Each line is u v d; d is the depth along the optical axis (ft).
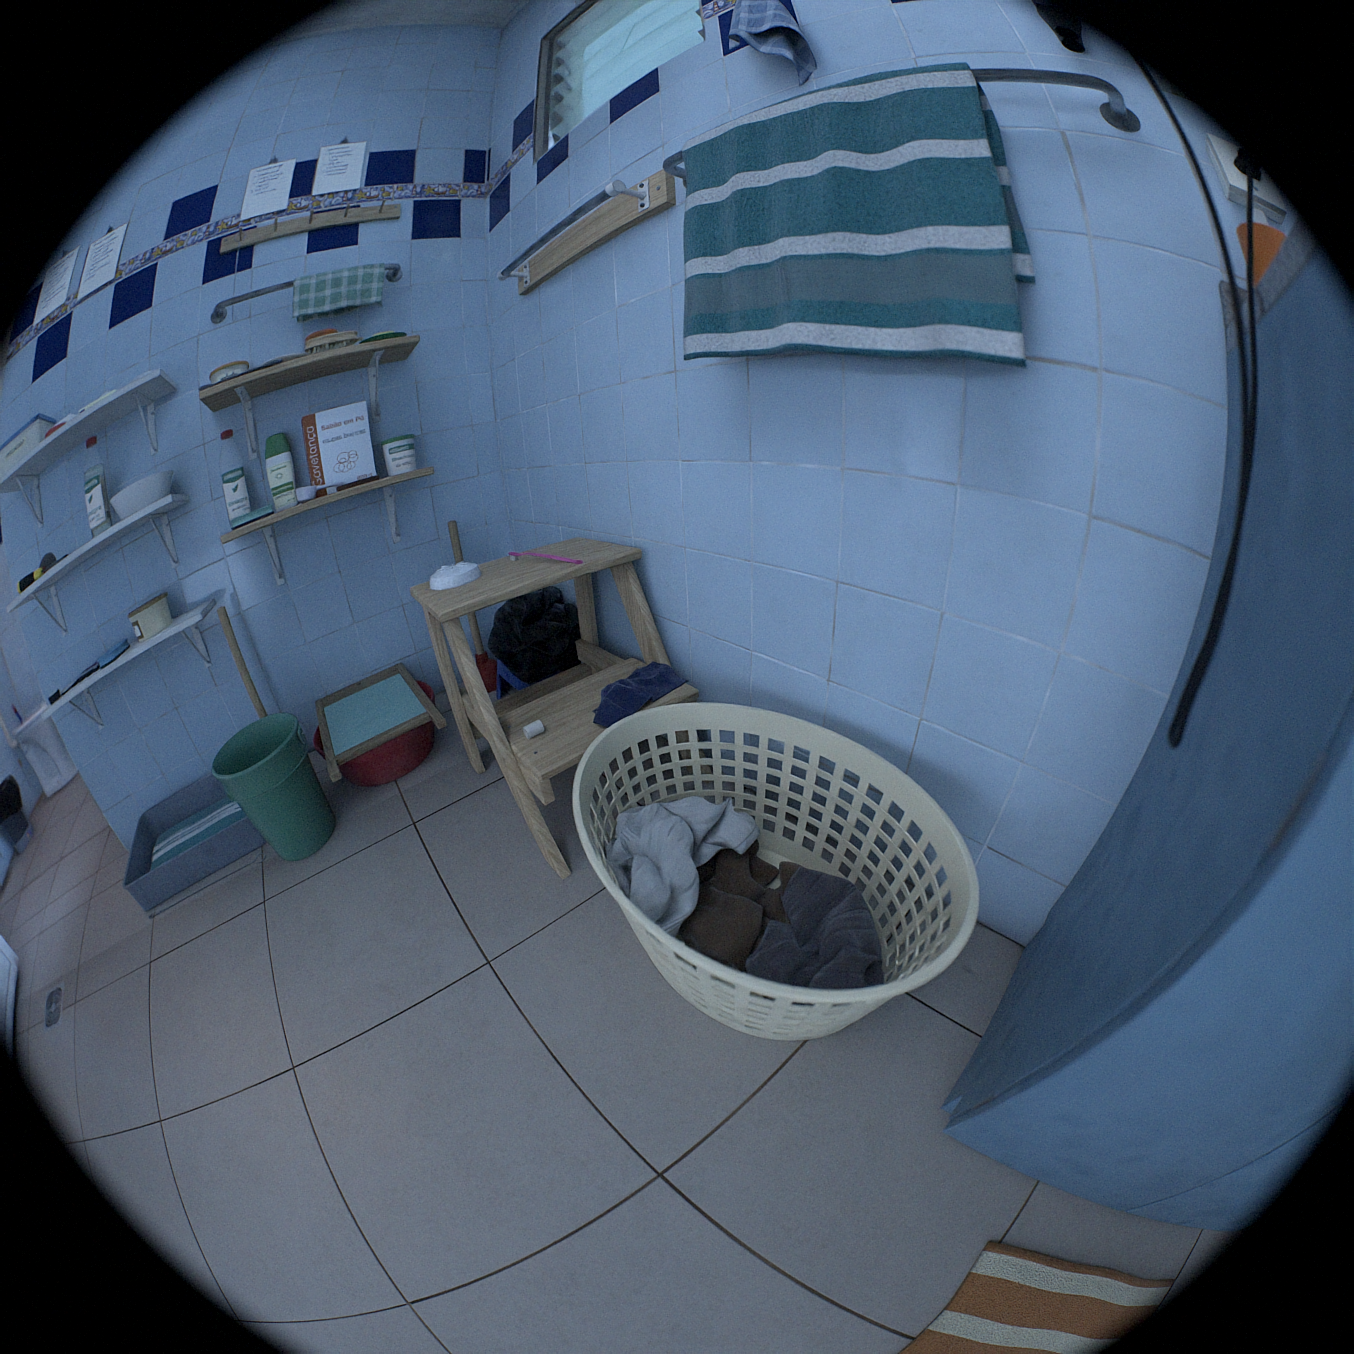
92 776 1.704
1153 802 0.902
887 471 1.609
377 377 2.664
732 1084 1.480
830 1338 0.414
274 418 2.366
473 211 2.548
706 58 0.838
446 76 1.216
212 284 1.295
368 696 3.453
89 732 1.661
